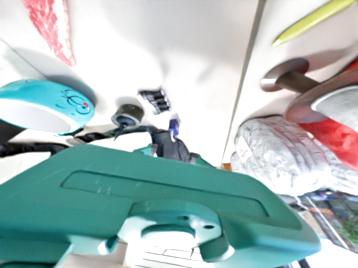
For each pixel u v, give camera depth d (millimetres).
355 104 116
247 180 109
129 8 127
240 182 103
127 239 64
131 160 92
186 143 459
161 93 218
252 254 53
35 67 190
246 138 324
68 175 64
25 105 201
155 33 147
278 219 71
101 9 128
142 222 53
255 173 318
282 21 151
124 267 1891
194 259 1763
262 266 64
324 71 210
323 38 166
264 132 270
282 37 158
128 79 207
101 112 293
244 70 220
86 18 135
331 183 397
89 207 50
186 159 520
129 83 214
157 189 73
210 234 60
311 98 146
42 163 67
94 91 233
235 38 150
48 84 175
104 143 325
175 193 74
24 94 151
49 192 52
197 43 155
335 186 387
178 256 1831
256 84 237
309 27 145
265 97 267
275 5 139
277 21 151
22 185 52
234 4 123
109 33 148
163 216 50
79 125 214
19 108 195
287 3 137
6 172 410
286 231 57
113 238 62
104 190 63
